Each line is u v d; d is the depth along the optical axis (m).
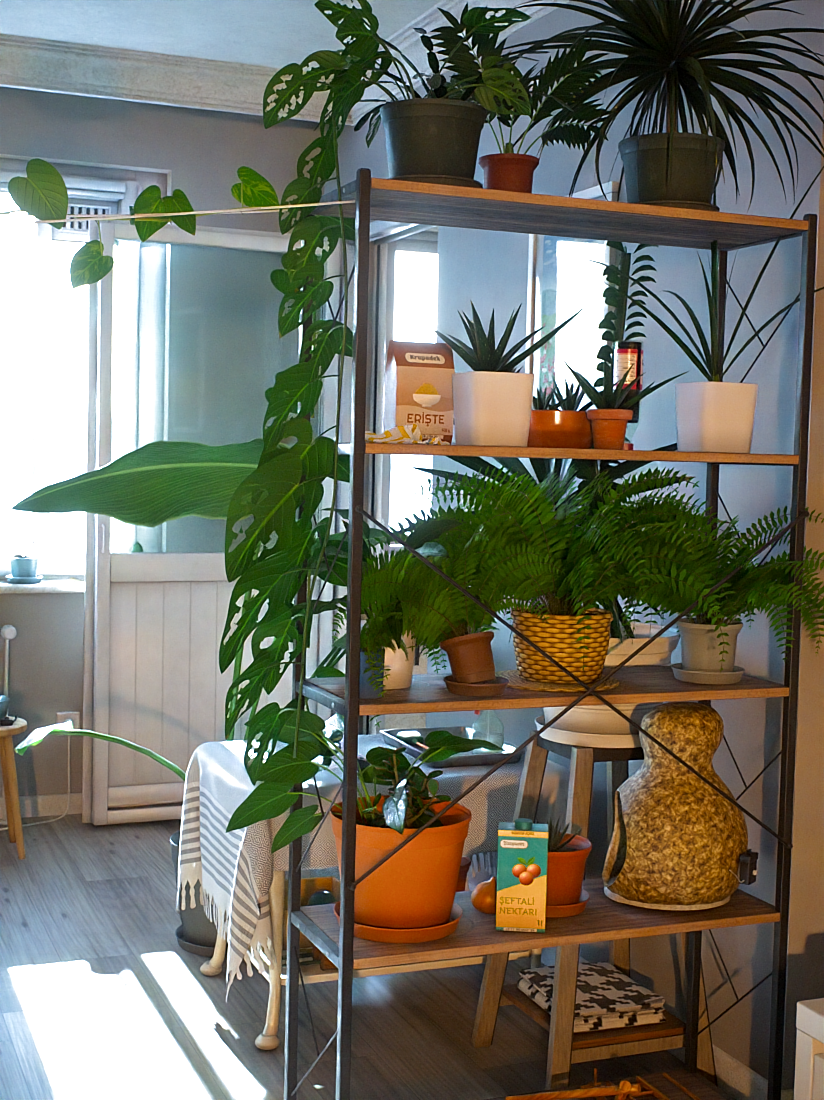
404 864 2.600
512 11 2.474
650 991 3.303
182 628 5.413
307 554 2.597
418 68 4.803
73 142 5.402
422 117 2.553
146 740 5.387
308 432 2.452
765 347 3.123
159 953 4.035
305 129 5.722
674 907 2.819
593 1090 2.889
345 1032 2.532
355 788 2.509
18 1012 3.589
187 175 5.565
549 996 3.290
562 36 2.933
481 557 2.707
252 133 5.646
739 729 3.211
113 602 5.304
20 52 4.927
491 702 2.594
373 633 2.528
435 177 2.553
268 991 3.770
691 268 3.383
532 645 2.608
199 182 5.583
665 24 2.809
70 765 5.550
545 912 2.690
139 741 5.376
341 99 2.459
